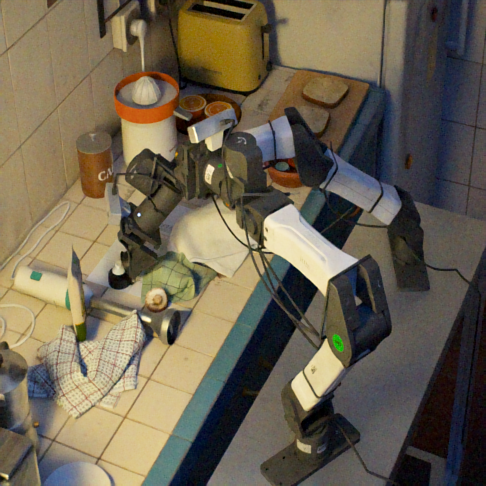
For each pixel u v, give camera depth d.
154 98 2.520
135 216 2.197
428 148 3.392
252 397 2.313
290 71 2.941
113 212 2.138
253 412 2.069
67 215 2.482
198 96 2.775
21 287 2.248
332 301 1.663
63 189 2.542
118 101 2.503
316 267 1.709
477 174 3.586
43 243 2.407
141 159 2.127
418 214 2.293
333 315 1.675
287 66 2.986
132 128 2.527
